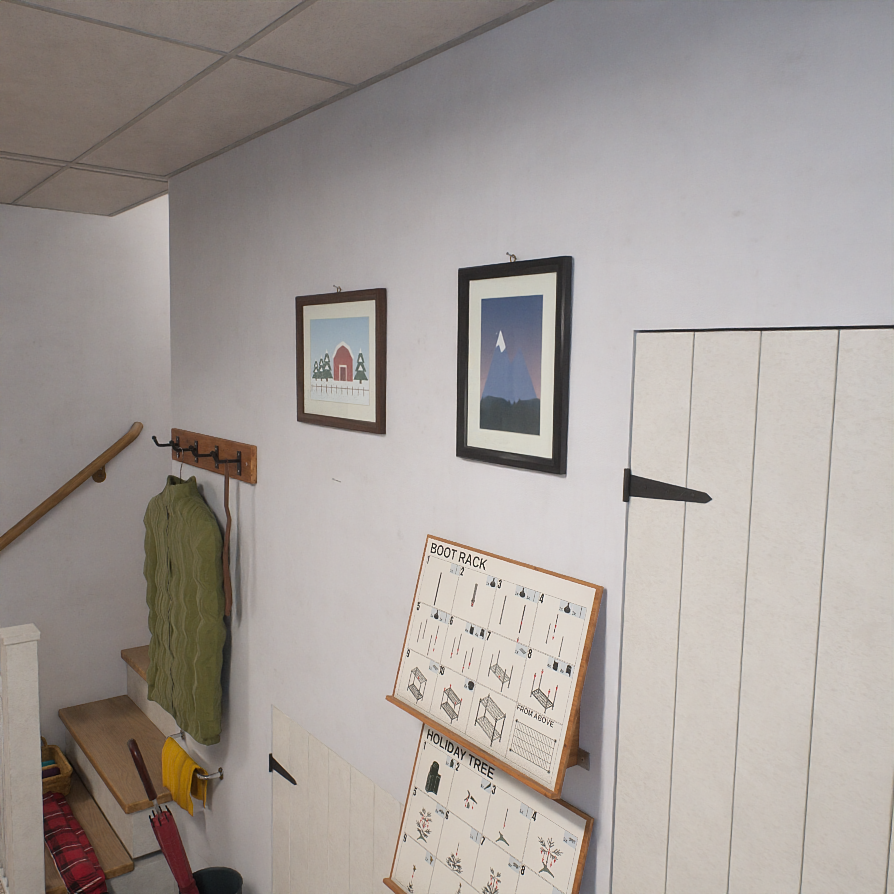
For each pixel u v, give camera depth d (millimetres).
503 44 1360
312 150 1876
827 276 949
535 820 1346
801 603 994
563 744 1223
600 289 1219
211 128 2034
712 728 1102
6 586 3259
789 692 1012
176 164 2427
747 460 1043
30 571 3307
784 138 982
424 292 1564
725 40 1038
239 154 2184
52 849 2762
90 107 1882
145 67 1611
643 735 1196
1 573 3244
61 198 3005
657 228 1133
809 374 973
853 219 923
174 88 1734
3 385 3186
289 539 2056
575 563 1285
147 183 2707
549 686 1265
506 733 1314
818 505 972
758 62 1004
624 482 1190
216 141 2156
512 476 1391
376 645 1757
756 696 1048
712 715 1102
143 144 2204
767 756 1040
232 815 2431
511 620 1354
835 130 934
